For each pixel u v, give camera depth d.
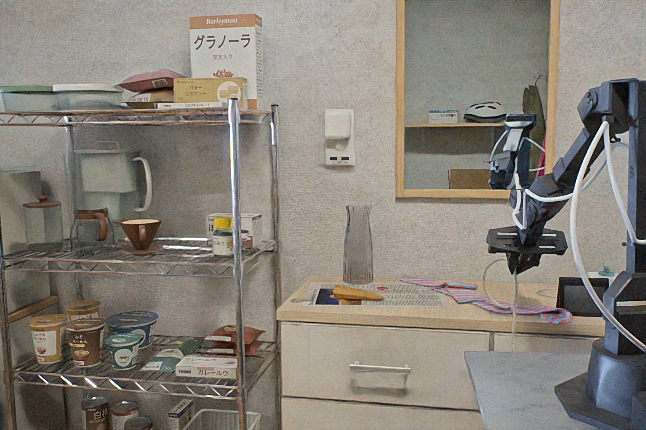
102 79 1.822
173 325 1.879
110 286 1.904
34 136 1.889
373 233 1.723
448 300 1.479
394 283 1.651
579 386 0.926
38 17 1.836
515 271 1.312
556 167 1.051
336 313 1.386
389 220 1.710
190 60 1.762
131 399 1.941
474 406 1.343
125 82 1.536
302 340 1.401
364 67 1.669
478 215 1.661
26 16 1.843
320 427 1.419
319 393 1.409
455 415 1.353
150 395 1.926
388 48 1.651
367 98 1.679
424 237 1.697
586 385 0.903
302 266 1.776
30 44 1.852
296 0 1.682
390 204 1.703
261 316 1.820
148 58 1.785
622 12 1.530
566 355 1.080
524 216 1.147
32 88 1.501
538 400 0.900
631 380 0.816
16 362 1.746
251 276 1.810
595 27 1.546
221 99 1.511
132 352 1.576
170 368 1.549
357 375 1.386
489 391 0.933
